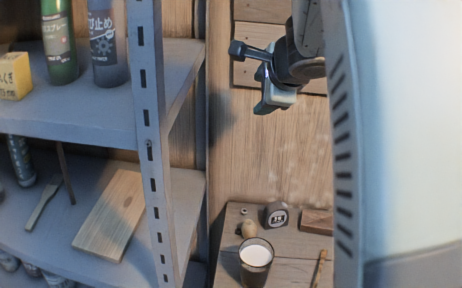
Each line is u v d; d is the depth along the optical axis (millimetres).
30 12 806
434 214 99
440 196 99
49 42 532
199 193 892
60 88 567
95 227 750
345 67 127
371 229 107
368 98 110
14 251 671
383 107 106
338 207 150
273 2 730
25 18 816
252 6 740
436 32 104
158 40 410
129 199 837
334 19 138
